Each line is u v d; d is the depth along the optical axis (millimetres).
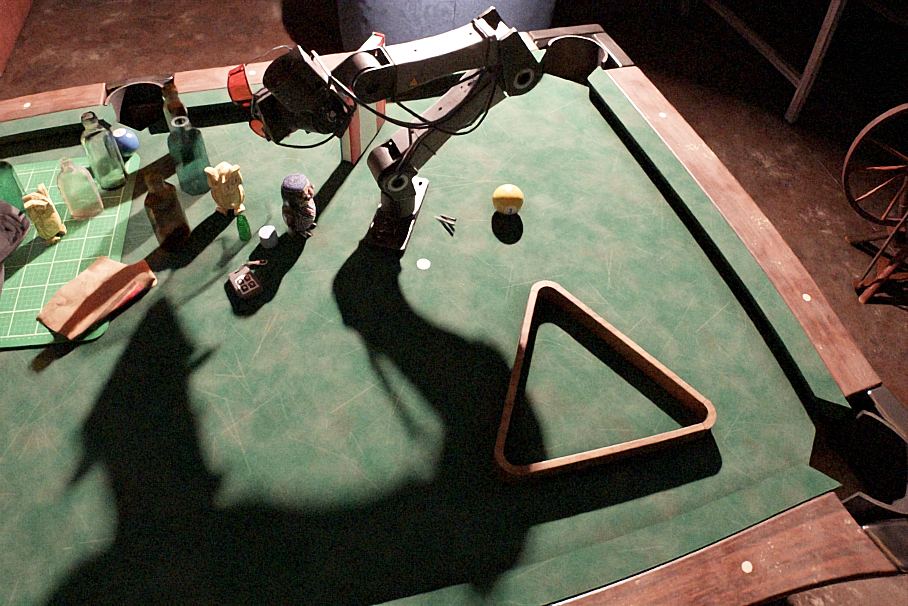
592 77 1398
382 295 1013
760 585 658
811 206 2259
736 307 1003
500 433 819
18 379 891
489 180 1211
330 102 903
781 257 1026
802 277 994
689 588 663
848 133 2598
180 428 851
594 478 808
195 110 1323
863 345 1812
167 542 741
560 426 860
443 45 918
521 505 784
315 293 1015
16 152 1258
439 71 917
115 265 1036
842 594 1329
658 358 937
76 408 865
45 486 778
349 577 721
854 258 2074
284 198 1031
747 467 809
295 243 1091
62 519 748
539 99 1402
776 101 2738
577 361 932
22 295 997
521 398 889
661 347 950
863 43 3225
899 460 793
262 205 1156
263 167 1230
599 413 874
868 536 701
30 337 941
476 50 915
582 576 685
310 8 3247
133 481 795
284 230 1112
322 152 1265
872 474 835
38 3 3338
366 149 1273
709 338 961
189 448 831
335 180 1206
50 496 769
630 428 858
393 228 1092
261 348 942
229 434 846
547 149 1279
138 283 1001
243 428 853
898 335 1835
